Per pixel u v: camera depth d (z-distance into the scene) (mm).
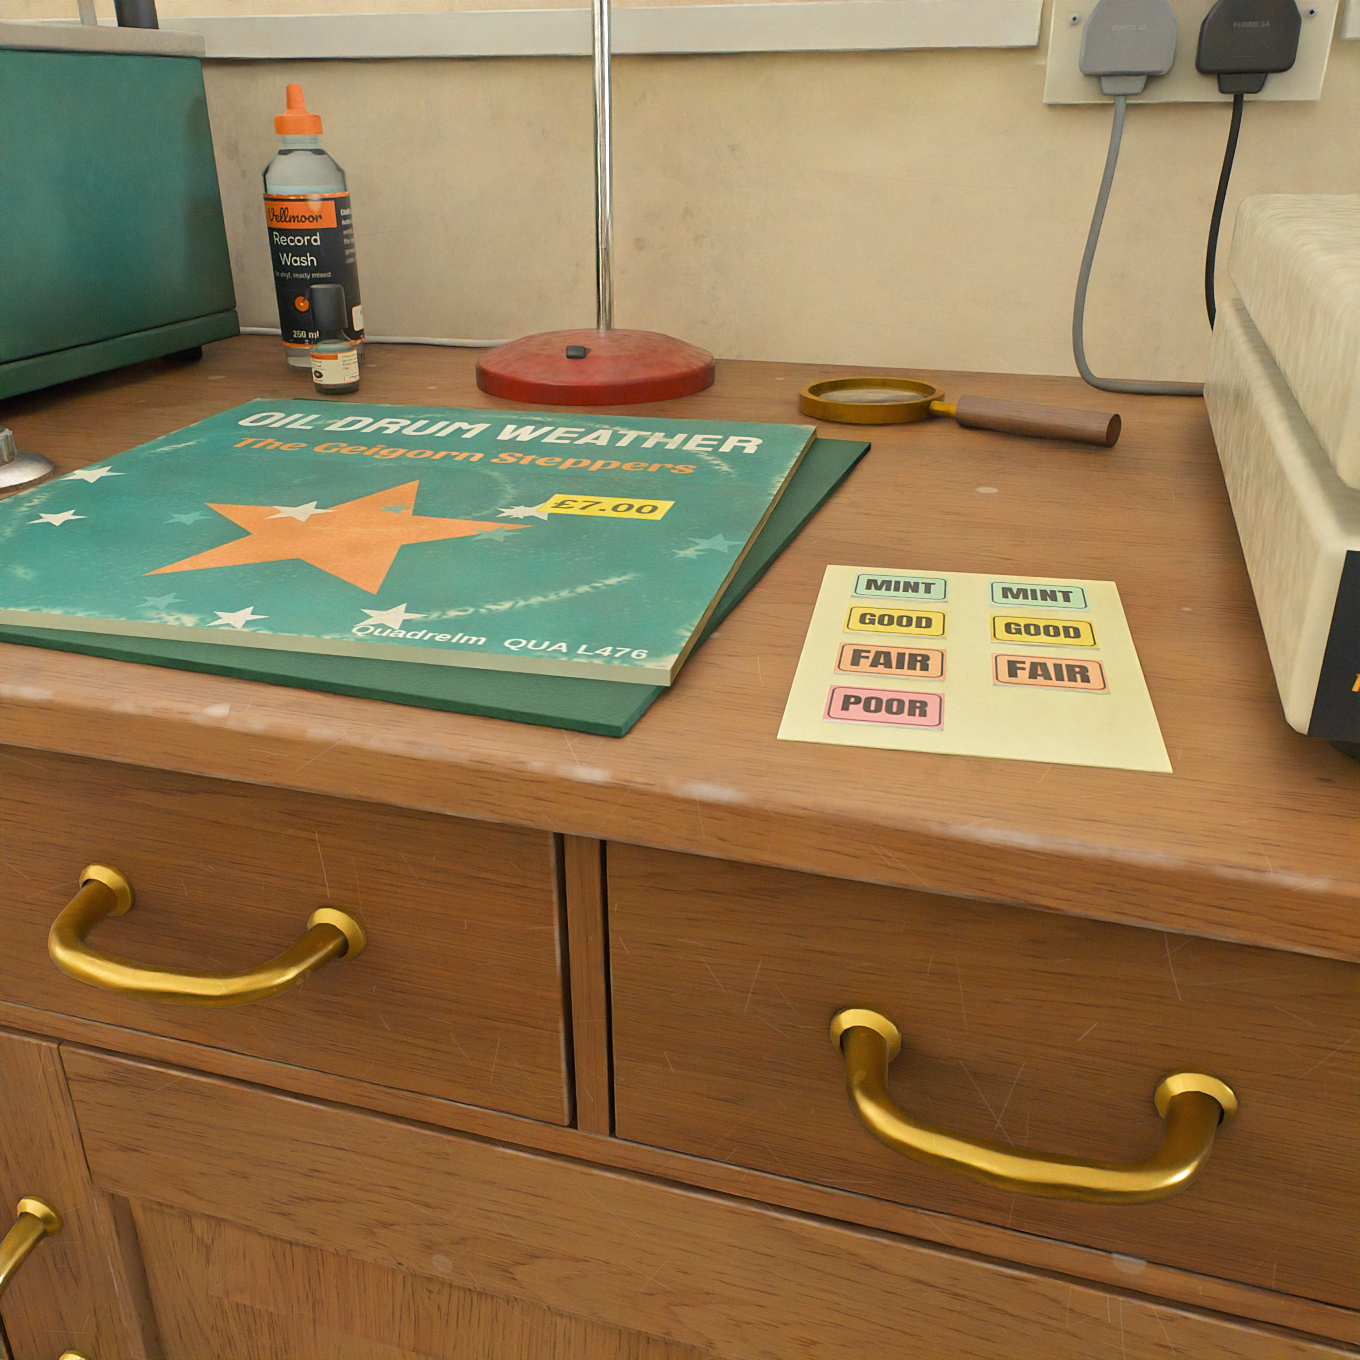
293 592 445
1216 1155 359
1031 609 450
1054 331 829
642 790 343
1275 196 610
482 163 898
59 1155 522
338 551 485
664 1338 459
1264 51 692
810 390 749
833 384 765
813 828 331
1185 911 309
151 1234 537
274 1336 529
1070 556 503
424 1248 477
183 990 395
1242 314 622
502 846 392
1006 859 318
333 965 434
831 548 514
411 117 900
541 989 410
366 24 868
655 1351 472
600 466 593
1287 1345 378
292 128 795
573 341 792
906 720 369
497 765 354
